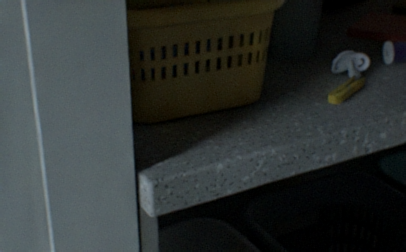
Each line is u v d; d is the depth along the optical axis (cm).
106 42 54.7
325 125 69.7
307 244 144.4
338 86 79.3
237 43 69.3
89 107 56.1
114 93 56.8
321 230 145.0
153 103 68.6
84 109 56.0
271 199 135.7
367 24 97.2
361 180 142.6
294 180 156.5
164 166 62.0
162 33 65.1
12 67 52.6
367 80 80.9
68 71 54.1
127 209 61.8
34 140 55.7
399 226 136.1
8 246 58.2
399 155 150.5
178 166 62.0
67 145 56.4
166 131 68.7
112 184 60.0
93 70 55.1
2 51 51.7
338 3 108.2
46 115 54.5
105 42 54.7
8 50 51.9
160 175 60.5
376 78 81.5
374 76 82.1
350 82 78.2
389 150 168.7
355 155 70.9
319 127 69.2
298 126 69.5
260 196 134.4
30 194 57.4
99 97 56.2
